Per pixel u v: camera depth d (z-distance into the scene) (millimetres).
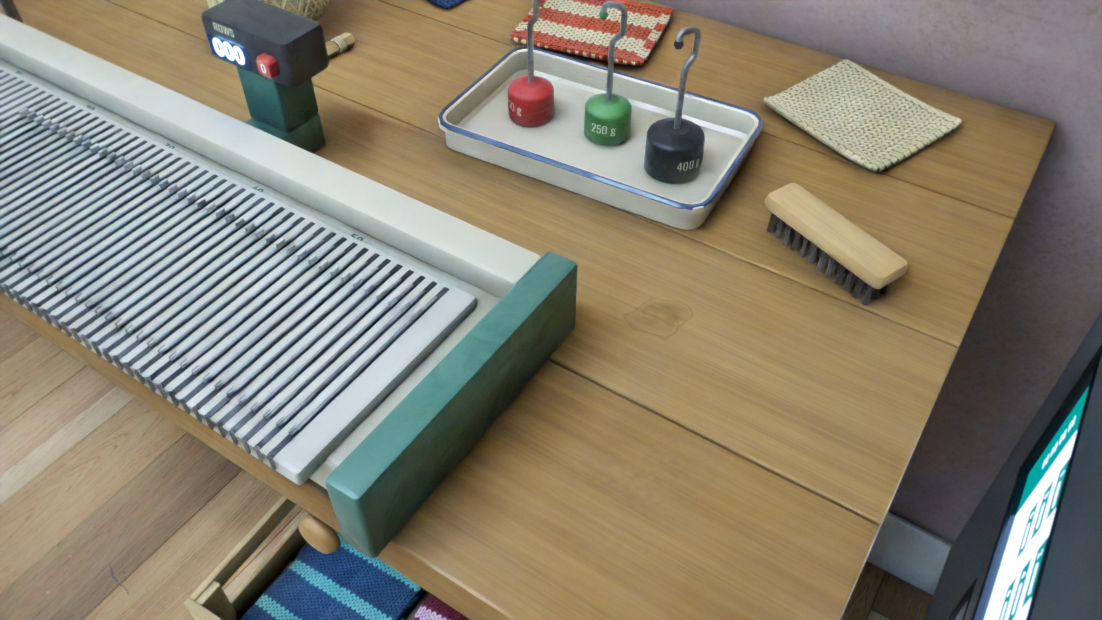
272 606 1127
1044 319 847
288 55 587
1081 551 405
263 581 1168
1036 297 837
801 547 447
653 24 813
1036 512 578
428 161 675
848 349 541
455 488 470
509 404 510
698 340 546
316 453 432
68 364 1471
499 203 640
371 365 471
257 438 438
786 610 423
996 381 923
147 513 1273
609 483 473
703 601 426
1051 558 455
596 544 447
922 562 1157
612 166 665
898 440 494
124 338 484
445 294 509
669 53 791
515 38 792
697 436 495
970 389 949
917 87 752
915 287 580
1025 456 683
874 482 474
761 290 578
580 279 584
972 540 760
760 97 740
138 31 814
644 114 715
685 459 484
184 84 751
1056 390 678
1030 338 869
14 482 1309
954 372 947
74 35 809
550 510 461
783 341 546
